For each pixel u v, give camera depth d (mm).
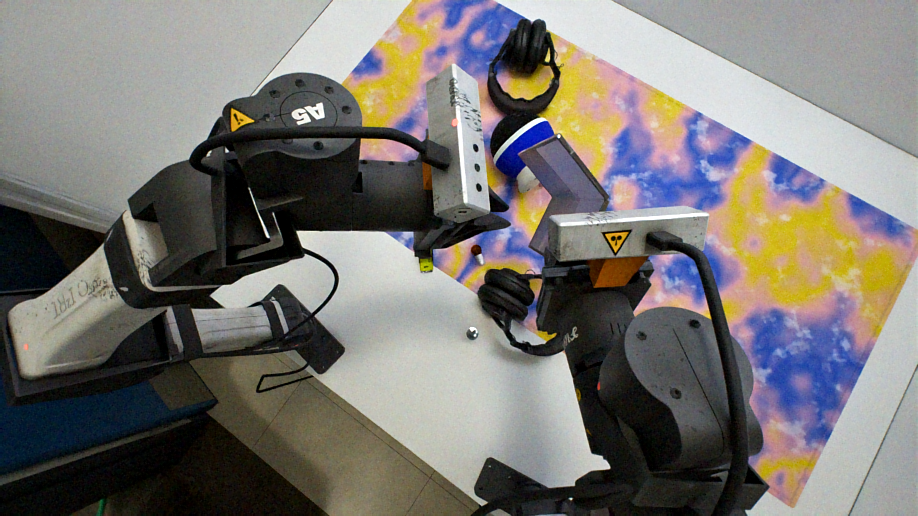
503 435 703
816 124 803
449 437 706
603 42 861
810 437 684
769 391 701
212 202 236
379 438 1368
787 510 663
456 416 713
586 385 251
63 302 276
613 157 800
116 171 706
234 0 711
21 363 293
